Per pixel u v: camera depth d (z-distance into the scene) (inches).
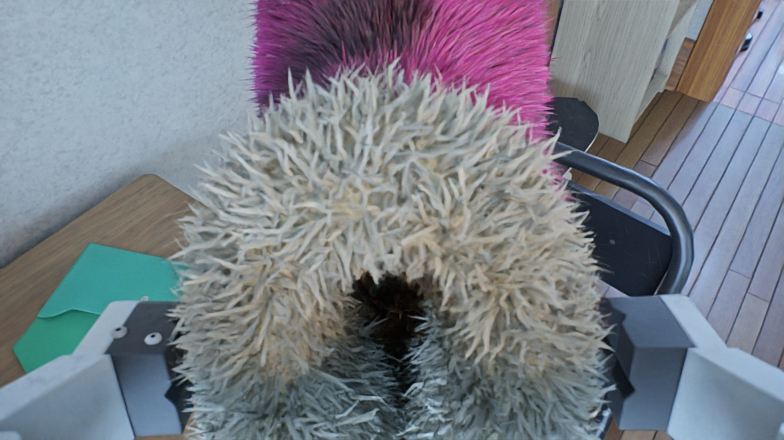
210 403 3.71
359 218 3.03
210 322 3.43
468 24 5.27
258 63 6.00
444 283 3.23
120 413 3.86
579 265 3.31
